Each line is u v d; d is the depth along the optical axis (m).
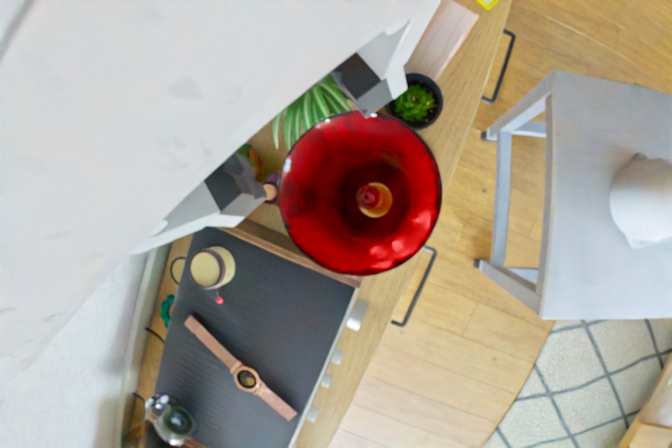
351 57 0.081
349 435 1.231
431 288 1.169
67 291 0.051
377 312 0.580
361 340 0.586
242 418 0.504
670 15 0.950
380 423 1.210
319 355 0.479
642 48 0.994
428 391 1.177
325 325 0.476
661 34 0.969
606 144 0.539
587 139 0.546
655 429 0.879
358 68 0.080
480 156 1.130
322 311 0.476
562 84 0.550
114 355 0.587
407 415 1.192
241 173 0.098
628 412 1.025
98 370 0.544
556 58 1.067
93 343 0.514
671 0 0.940
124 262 0.543
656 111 0.514
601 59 1.034
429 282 1.170
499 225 0.930
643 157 0.518
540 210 1.099
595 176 0.545
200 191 0.088
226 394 0.507
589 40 1.039
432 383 1.175
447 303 1.161
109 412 0.610
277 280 0.486
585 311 0.553
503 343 1.129
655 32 0.975
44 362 0.400
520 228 1.113
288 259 0.484
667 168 0.419
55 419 0.438
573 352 1.074
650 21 0.976
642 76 1.003
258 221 0.610
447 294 1.160
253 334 0.494
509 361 1.126
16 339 0.051
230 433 0.509
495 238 0.934
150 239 0.073
